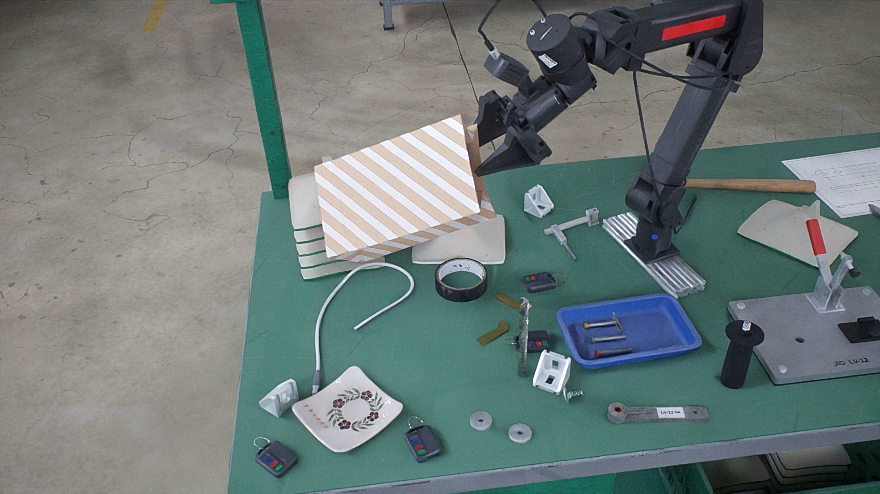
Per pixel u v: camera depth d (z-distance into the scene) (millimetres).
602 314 1258
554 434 1079
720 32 1130
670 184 1256
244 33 1365
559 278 1345
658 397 1125
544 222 1478
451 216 1034
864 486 1523
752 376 1150
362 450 1069
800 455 1679
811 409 1096
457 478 1034
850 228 1416
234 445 1085
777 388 1129
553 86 1035
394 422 1106
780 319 1220
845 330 1189
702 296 1294
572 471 1054
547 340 1211
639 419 1085
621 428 1083
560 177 1602
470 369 1182
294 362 1208
